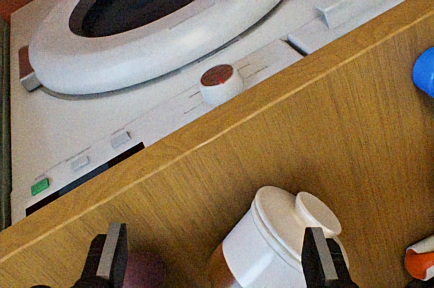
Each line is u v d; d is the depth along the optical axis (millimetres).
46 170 597
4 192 580
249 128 448
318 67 455
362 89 470
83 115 658
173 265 504
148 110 606
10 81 843
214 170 459
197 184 460
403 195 578
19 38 987
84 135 621
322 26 585
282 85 455
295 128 466
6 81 839
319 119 471
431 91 464
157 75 645
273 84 462
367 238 597
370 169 533
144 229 466
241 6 637
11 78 850
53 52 732
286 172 491
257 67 573
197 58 640
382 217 586
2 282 441
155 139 547
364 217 573
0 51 913
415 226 621
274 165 481
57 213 445
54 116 687
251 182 482
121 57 642
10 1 1155
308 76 451
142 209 453
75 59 684
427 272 604
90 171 549
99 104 662
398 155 538
